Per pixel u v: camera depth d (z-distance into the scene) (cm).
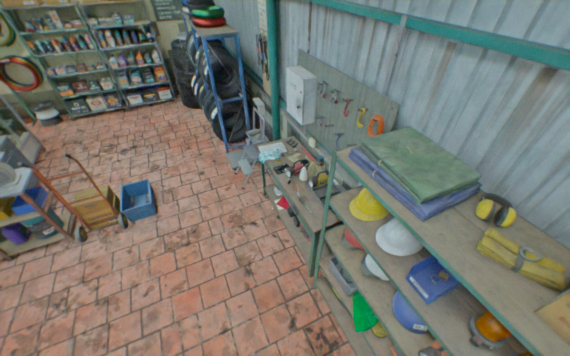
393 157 116.9
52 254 284.2
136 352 213.9
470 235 98.6
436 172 108.5
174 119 515.1
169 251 286.8
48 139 460.8
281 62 309.7
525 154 110.2
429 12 130.2
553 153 100.4
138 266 272.8
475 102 121.4
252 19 354.6
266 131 429.8
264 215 325.7
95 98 504.7
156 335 223.4
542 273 82.5
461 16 115.9
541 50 89.4
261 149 288.0
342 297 196.8
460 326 108.9
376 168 118.7
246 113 390.1
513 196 118.1
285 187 241.8
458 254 92.3
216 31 314.9
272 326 228.7
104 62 505.6
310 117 250.7
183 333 224.6
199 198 348.6
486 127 120.2
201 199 347.2
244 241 296.4
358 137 197.5
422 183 104.3
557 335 72.7
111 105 524.8
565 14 86.5
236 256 281.9
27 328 227.8
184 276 264.3
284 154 281.6
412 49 143.5
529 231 99.9
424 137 127.6
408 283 123.1
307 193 235.7
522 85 102.9
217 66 336.5
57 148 439.0
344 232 187.8
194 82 468.2
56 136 467.9
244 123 413.6
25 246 280.2
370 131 173.1
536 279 83.8
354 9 164.5
